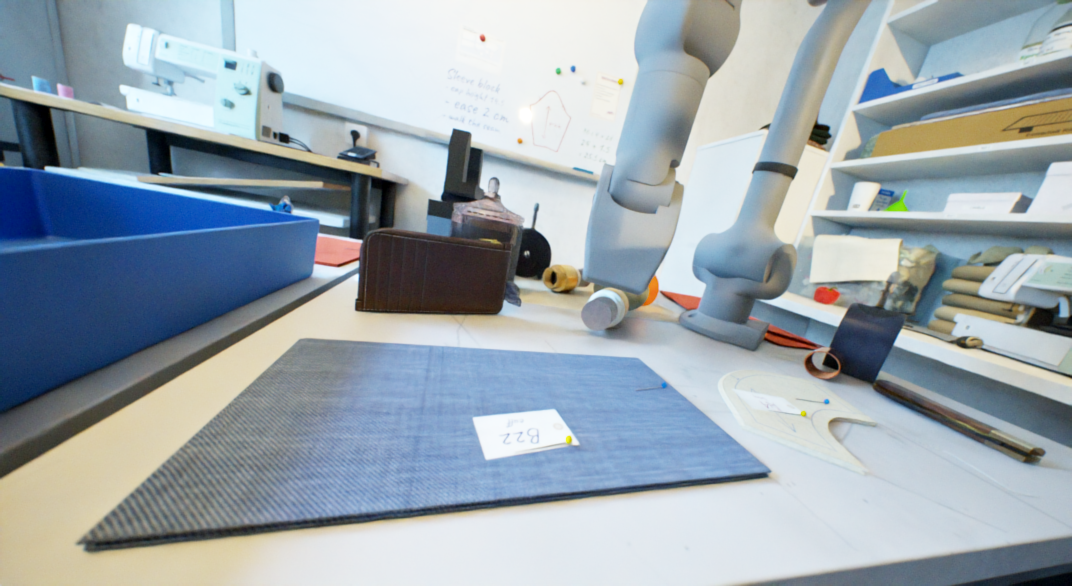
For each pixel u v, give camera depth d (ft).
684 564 0.362
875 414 0.913
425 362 0.650
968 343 2.752
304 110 4.558
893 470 0.644
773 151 1.268
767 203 1.291
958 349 2.683
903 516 0.516
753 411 0.739
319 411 0.456
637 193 0.964
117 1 3.853
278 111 4.047
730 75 5.751
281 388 0.487
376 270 0.845
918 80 4.241
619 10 5.000
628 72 5.293
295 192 4.817
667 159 0.941
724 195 5.189
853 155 4.971
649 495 0.450
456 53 4.679
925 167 4.165
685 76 0.883
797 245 5.241
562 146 5.395
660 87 0.898
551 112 5.203
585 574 0.330
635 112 0.948
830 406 0.863
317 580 0.279
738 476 0.518
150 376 0.481
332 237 1.821
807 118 1.213
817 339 5.692
